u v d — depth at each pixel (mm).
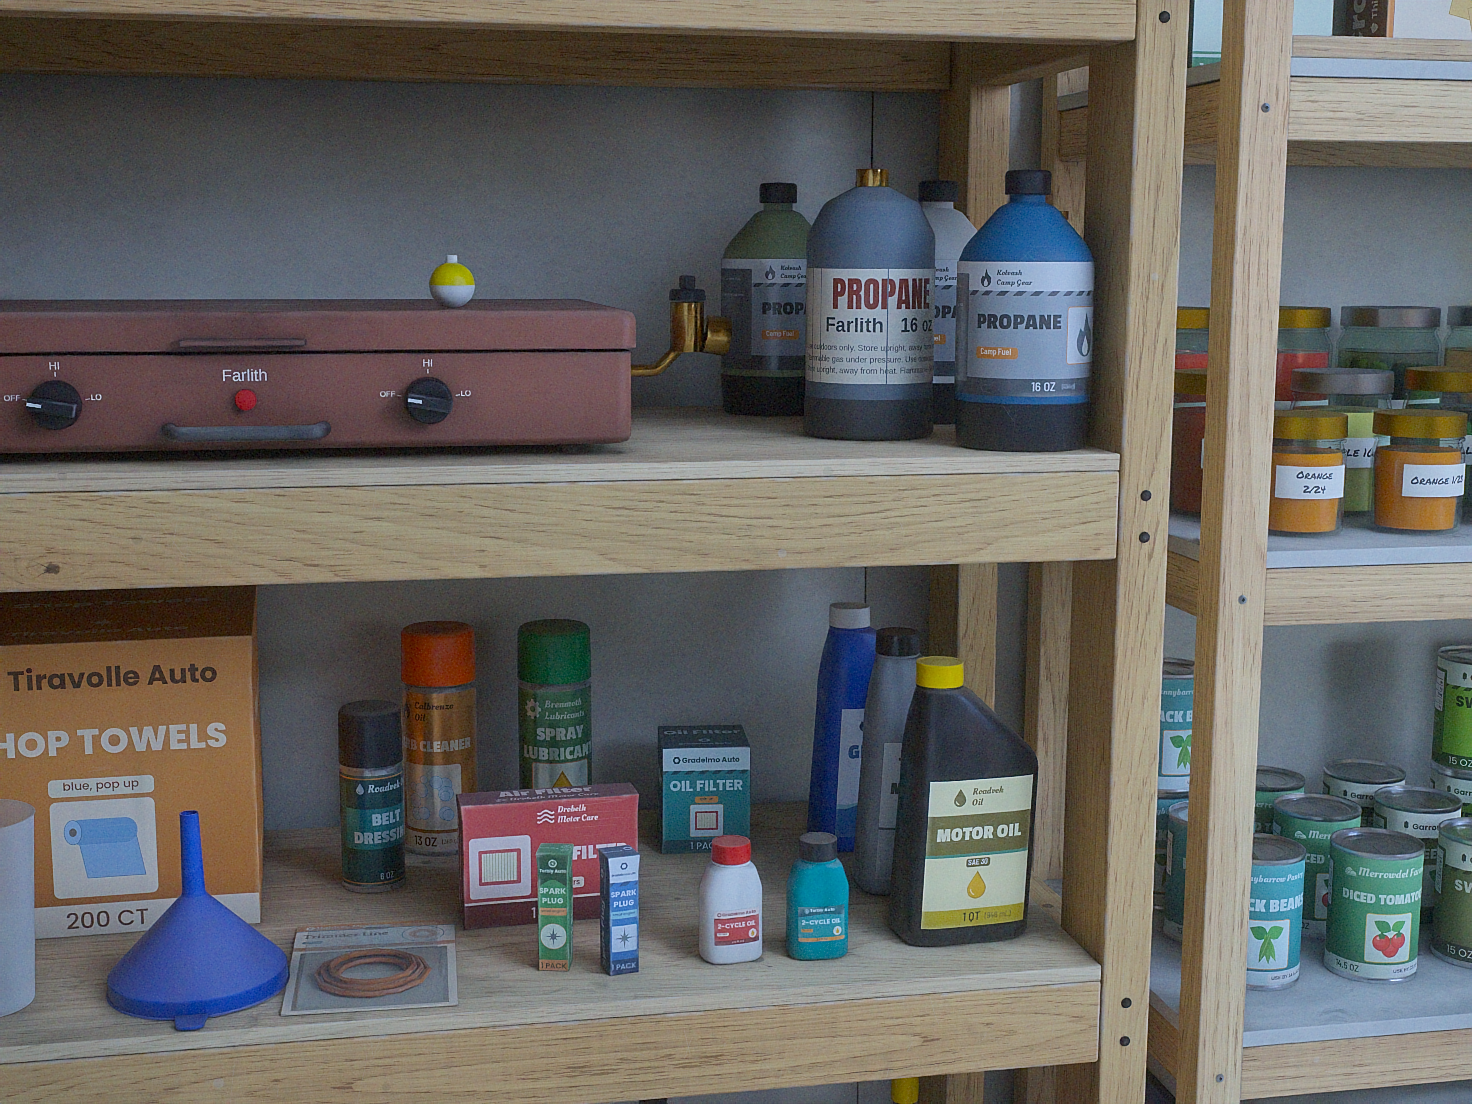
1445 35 1581
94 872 1426
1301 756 1913
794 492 1280
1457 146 1791
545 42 1601
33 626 1454
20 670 1391
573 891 1464
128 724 1415
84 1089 1249
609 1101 1323
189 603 1551
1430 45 1365
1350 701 1914
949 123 1686
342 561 1228
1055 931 1451
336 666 1707
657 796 1786
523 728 1628
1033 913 1490
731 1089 1339
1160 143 1292
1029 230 1316
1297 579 1411
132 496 1196
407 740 1619
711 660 1776
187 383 1234
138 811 1426
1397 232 1844
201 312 1231
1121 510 1329
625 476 1256
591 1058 1315
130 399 1229
